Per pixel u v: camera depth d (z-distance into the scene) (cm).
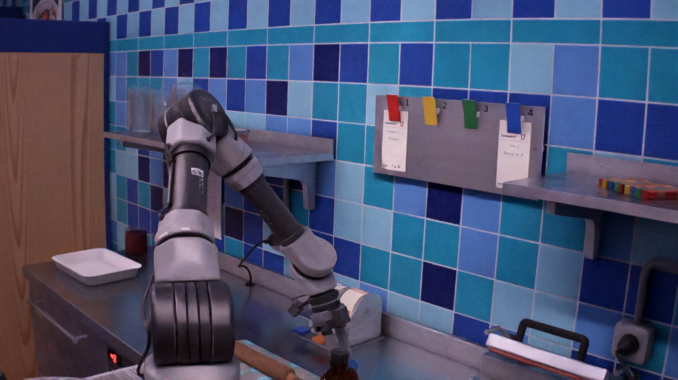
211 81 227.5
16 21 252.8
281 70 199.7
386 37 168.4
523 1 138.7
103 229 295.3
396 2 164.8
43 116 267.8
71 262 225.4
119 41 277.2
